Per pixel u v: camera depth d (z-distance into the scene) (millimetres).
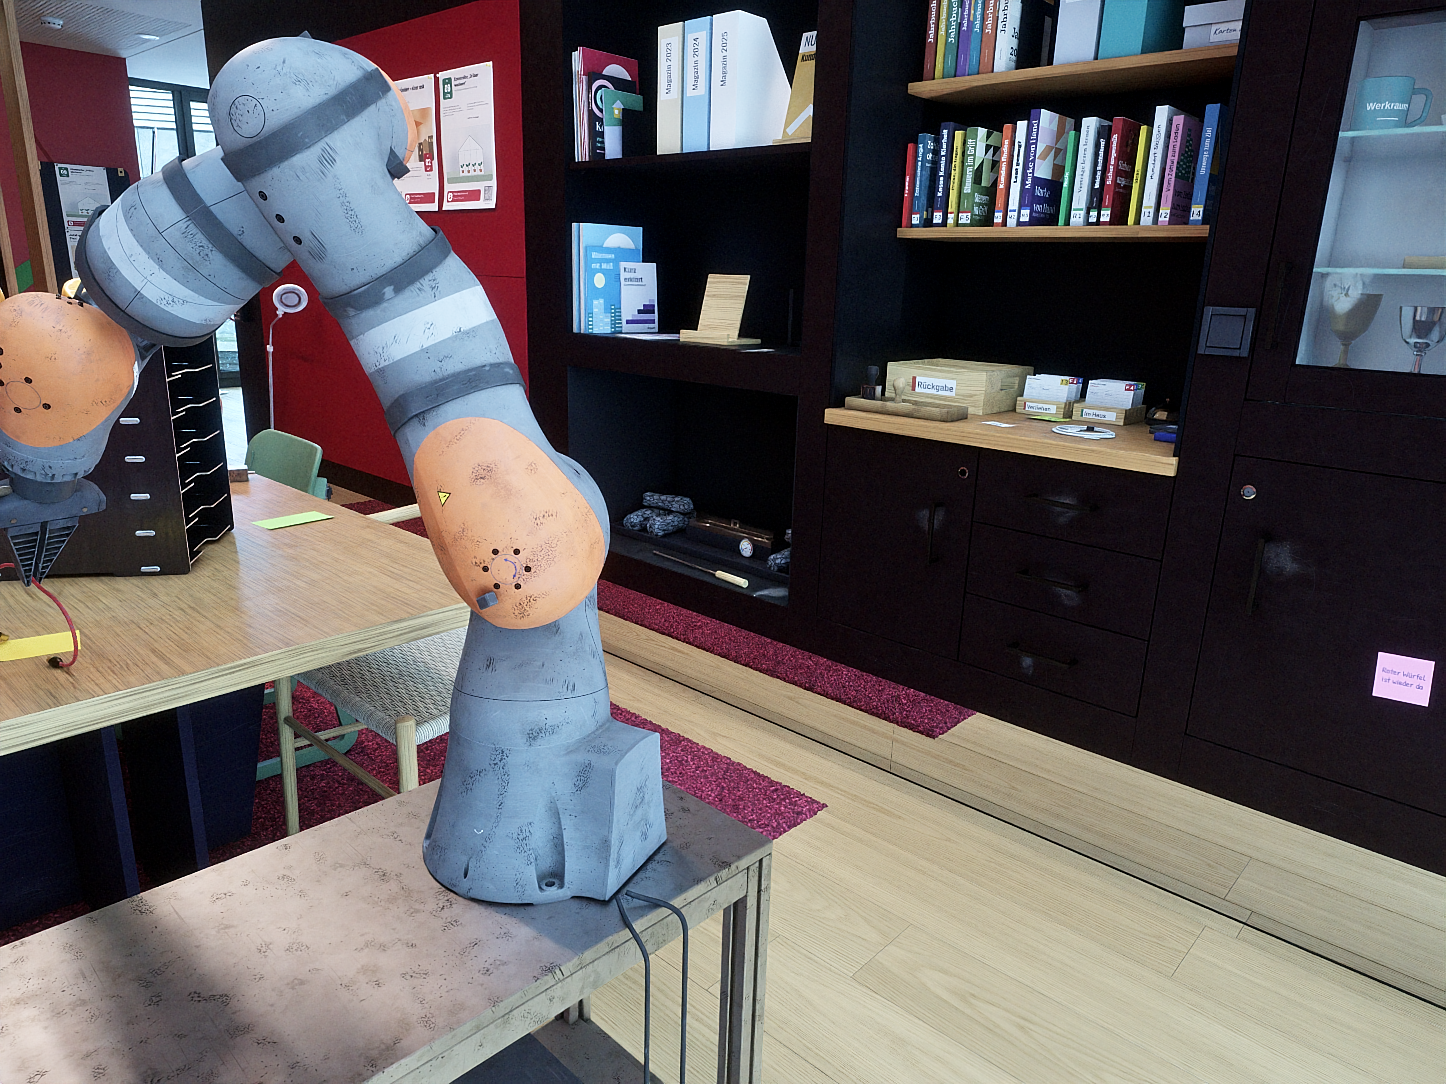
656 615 2976
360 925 928
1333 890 1794
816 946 1815
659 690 2905
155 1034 790
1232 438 1681
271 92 760
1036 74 2013
